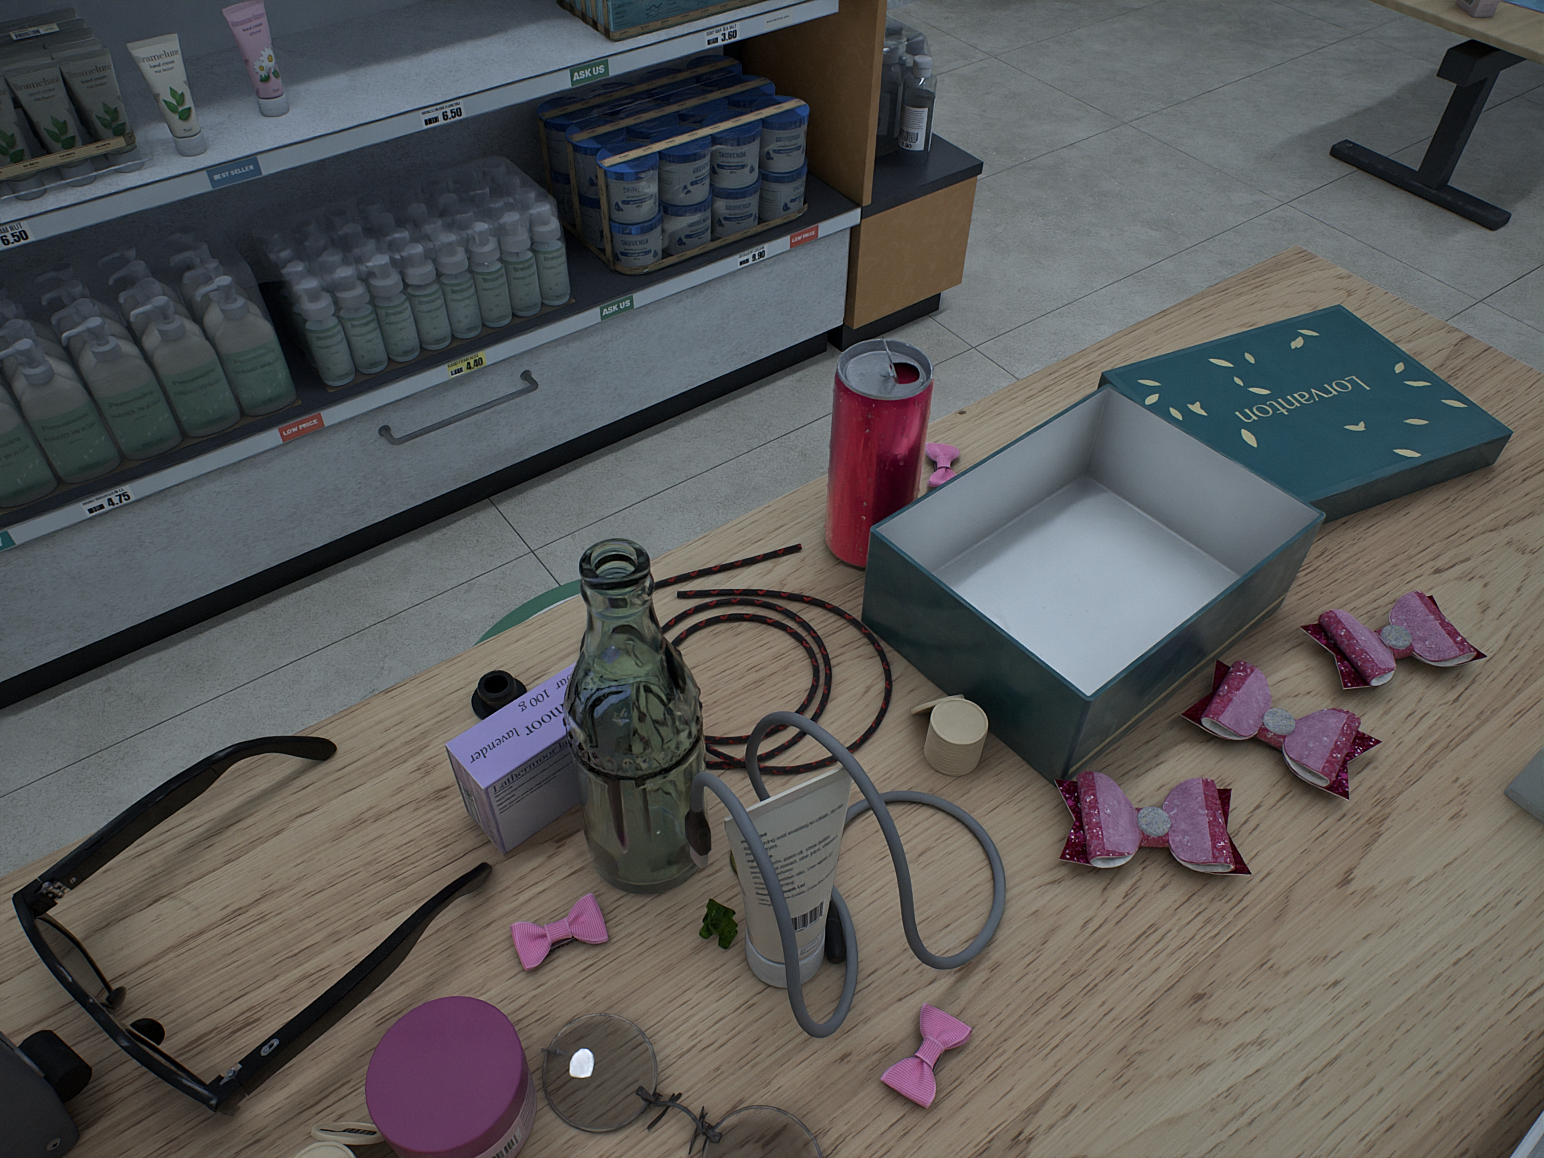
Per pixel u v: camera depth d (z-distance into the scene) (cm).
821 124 206.0
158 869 55.8
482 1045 45.4
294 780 59.3
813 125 208.1
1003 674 58.1
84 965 51.1
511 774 52.9
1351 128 300.8
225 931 53.6
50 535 154.1
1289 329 82.2
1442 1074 49.7
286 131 147.7
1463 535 72.2
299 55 163.2
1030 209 271.4
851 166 204.2
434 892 55.1
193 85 156.4
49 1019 50.8
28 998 51.4
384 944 49.0
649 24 168.4
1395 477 72.4
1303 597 68.5
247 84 156.8
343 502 179.2
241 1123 47.9
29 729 168.3
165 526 163.4
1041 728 57.8
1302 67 325.8
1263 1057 50.1
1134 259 257.0
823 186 211.6
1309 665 65.0
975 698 61.2
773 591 67.9
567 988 51.9
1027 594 67.9
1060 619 66.6
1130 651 65.1
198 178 141.3
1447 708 63.0
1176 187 279.0
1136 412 69.3
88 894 54.9
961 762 58.9
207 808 58.1
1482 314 243.6
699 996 51.7
